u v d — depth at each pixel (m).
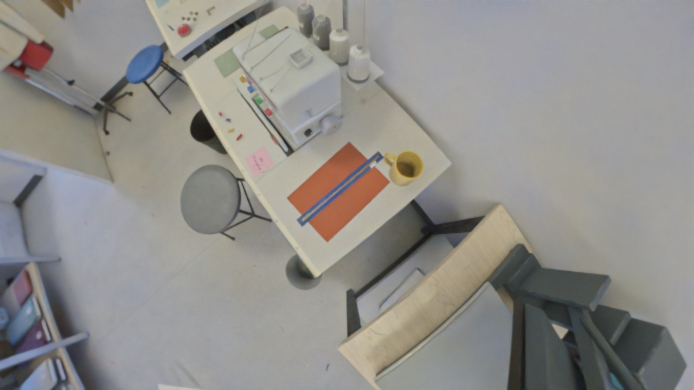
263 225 1.452
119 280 1.375
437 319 0.588
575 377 0.243
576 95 0.279
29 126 0.919
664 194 0.213
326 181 0.717
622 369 0.183
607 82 0.222
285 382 1.235
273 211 0.703
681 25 0.119
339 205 0.702
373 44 0.696
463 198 0.867
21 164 1.343
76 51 1.182
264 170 0.729
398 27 0.549
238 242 1.432
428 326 0.585
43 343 0.950
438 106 0.654
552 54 0.275
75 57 1.206
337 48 0.593
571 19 0.216
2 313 0.996
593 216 0.363
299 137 0.688
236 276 1.388
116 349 1.254
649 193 0.234
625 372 0.178
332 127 0.680
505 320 0.474
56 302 1.321
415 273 1.157
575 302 0.341
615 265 0.351
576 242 0.441
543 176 0.450
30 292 1.065
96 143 1.551
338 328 1.313
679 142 0.171
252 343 1.295
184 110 1.649
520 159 0.492
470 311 0.485
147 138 1.613
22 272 1.086
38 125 0.993
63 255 1.415
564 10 0.216
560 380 0.211
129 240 1.441
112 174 1.561
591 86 0.247
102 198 1.519
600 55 0.211
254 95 0.727
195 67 0.833
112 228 1.463
